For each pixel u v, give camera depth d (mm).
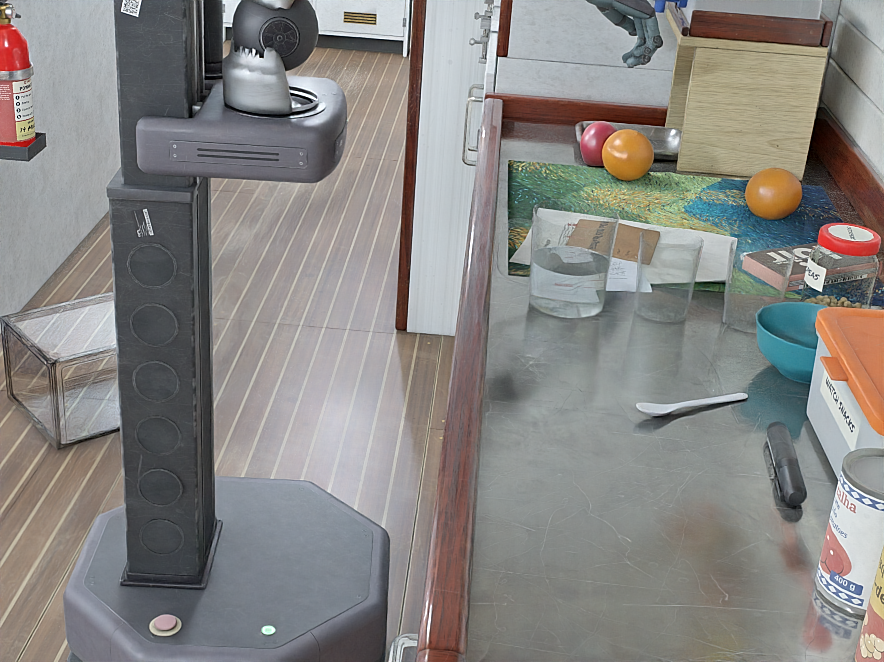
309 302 3607
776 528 1090
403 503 2707
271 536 2131
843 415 1146
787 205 1766
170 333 1806
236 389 3115
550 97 2186
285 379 3179
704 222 1775
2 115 2995
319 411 3043
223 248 3929
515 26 2148
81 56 3754
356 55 6315
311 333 3426
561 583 999
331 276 3786
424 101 3193
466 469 1069
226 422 2967
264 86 1664
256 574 2034
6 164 3246
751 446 1216
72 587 1978
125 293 1779
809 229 1778
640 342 1410
